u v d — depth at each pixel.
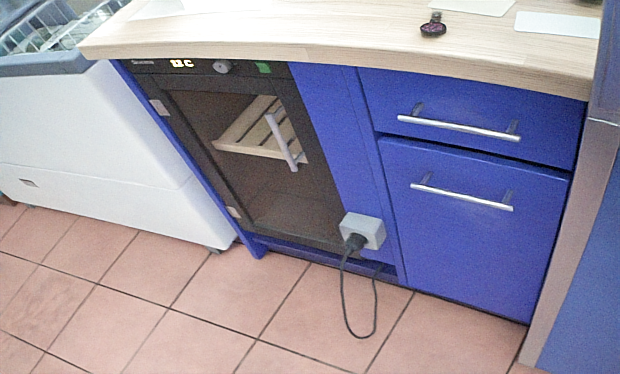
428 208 0.902
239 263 1.577
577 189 0.577
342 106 0.734
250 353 1.448
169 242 1.700
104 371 1.581
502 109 0.587
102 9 1.379
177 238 1.696
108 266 1.745
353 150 0.836
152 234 1.739
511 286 1.017
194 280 1.605
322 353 1.382
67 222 1.910
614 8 0.295
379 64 0.579
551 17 0.491
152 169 1.202
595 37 0.460
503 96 0.565
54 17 1.496
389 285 1.395
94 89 0.935
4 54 1.581
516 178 0.706
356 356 1.349
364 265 1.323
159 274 1.659
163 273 1.655
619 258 0.660
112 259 1.752
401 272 1.206
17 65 0.934
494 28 0.510
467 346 1.265
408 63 0.556
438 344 1.291
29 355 1.706
